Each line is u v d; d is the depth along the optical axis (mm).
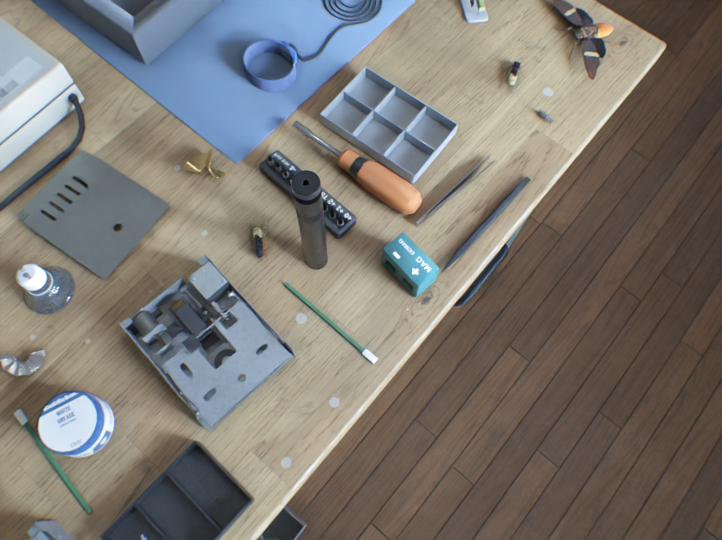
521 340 1360
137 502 508
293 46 681
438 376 1326
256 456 533
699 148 1560
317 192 459
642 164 1539
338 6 724
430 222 622
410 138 649
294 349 570
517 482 1246
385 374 563
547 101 682
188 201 627
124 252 595
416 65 697
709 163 1543
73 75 685
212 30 710
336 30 710
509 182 641
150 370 560
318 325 579
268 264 602
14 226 613
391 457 1261
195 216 620
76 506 515
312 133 641
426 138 658
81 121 646
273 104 671
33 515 512
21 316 578
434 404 1303
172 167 642
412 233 617
